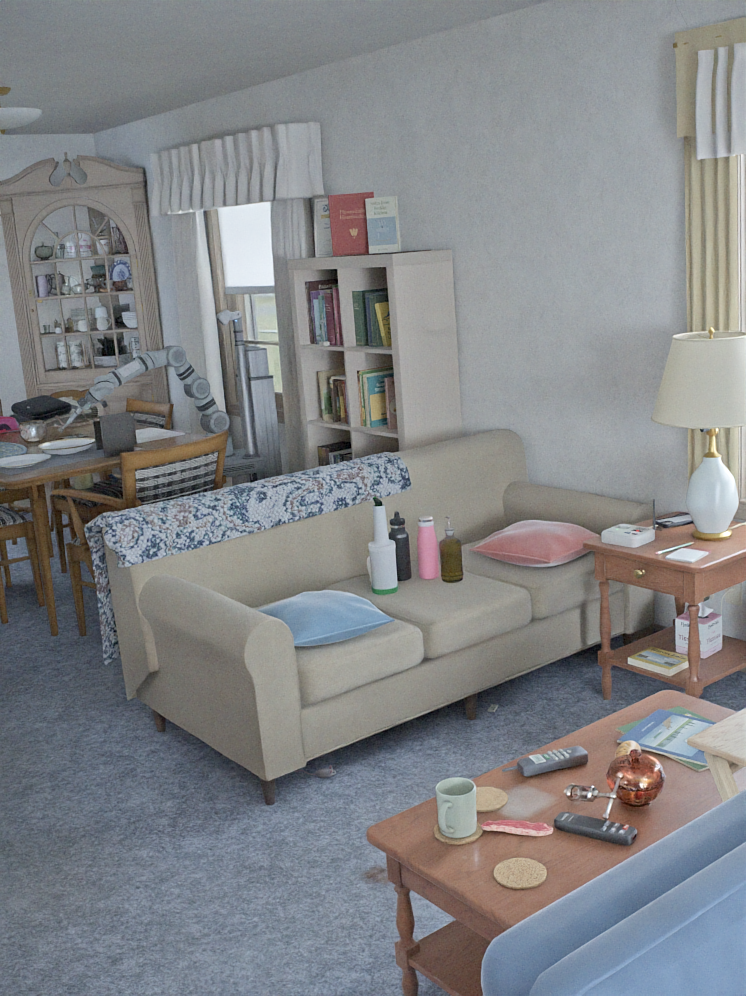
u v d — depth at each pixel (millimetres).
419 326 4692
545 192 4275
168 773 3525
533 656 3805
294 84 5427
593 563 3944
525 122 4284
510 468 4530
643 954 850
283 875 2906
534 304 4442
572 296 4273
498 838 2225
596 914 937
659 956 850
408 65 4747
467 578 3874
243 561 3794
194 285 6346
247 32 4248
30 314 7129
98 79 5088
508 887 2053
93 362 7154
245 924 2705
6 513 5262
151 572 3597
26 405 6035
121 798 3383
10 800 3418
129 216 6894
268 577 3854
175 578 3554
